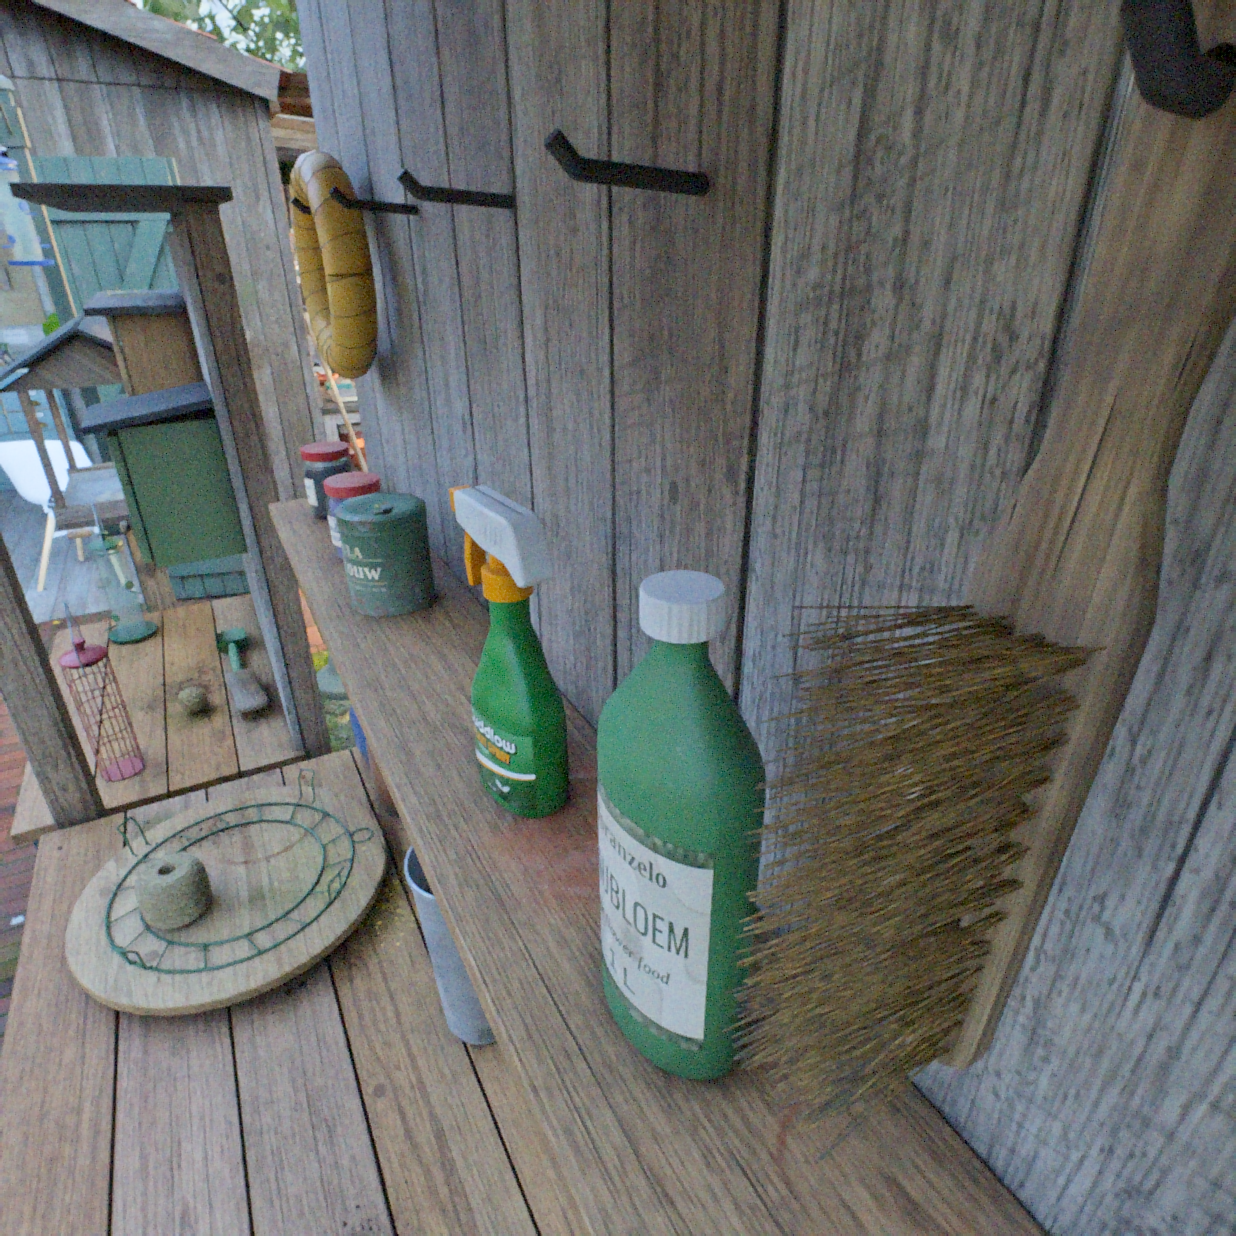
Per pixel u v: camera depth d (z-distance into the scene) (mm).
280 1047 915
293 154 5818
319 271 1054
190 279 1186
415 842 545
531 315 592
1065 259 236
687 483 450
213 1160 804
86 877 1158
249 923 1028
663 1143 359
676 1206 336
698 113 371
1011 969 220
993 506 276
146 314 1494
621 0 405
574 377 550
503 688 523
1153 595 178
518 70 524
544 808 552
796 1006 209
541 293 568
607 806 352
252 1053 908
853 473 333
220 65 3242
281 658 1482
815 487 355
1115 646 179
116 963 973
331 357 991
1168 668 235
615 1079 386
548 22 475
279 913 1043
